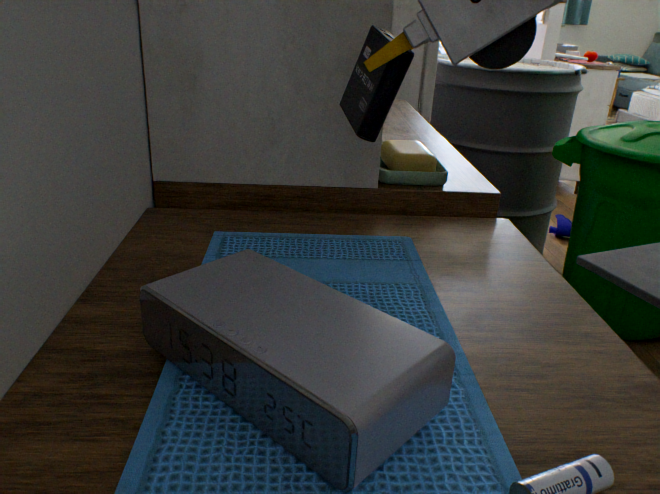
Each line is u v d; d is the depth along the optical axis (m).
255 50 0.509
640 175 1.697
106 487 0.233
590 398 0.303
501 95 2.110
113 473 0.240
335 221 0.531
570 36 7.466
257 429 0.265
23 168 0.298
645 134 1.739
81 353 0.318
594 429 0.281
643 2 7.334
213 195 0.562
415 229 0.523
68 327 0.342
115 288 0.390
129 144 0.482
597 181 1.820
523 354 0.340
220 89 0.522
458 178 0.617
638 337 1.926
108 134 0.428
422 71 1.929
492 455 0.257
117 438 0.259
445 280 0.427
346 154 0.552
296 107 0.531
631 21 7.423
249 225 0.511
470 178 0.619
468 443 0.263
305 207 0.572
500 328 0.366
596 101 3.297
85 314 0.357
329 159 0.553
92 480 0.236
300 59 0.514
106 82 0.421
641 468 0.258
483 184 0.600
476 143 2.209
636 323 1.885
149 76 0.514
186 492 0.229
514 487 0.226
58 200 0.342
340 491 0.234
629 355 0.344
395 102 1.088
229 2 0.492
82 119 0.377
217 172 0.554
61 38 0.340
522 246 0.497
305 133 0.542
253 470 0.242
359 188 0.567
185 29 0.499
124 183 0.471
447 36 0.360
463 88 2.171
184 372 0.302
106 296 0.379
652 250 0.778
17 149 0.291
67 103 0.352
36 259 0.316
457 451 0.258
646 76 6.741
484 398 0.295
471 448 0.260
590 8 7.335
